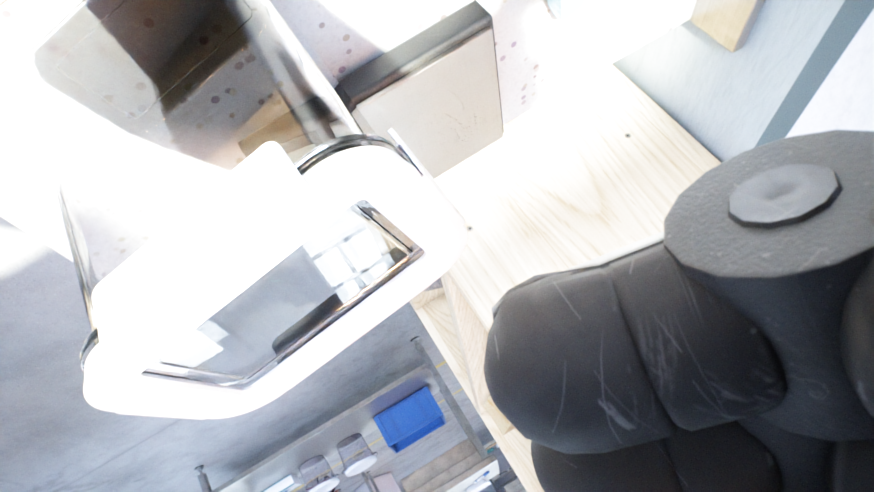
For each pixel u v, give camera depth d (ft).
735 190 0.170
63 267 5.341
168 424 8.967
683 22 1.880
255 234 0.572
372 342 10.509
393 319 10.170
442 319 5.469
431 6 1.302
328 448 12.083
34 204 1.181
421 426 11.612
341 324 0.837
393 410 11.877
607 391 0.167
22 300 5.401
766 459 0.207
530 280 0.221
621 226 2.096
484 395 4.453
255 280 0.636
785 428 0.172
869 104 1.525
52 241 1.279
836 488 0.193
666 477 0.217
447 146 1.558
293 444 10.887
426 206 0.682
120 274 0.632
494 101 1.505
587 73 1.829
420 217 0.696
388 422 11.778
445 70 1.320
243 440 11.114
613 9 1.640
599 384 0.168
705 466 0.213
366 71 1.293
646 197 2.130
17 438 7.162
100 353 0.620
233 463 11.853
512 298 0.198
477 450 10.340
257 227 0.572
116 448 8.720
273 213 0.569
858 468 0.184
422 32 1.305
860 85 1.520
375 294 0.827
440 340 5.380
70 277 5.485
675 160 2.178
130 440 8.745
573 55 1.717
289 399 10.652
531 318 0.184
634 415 0.168
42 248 5.043
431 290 5.366
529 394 0.179
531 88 1.741
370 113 1.308
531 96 1.774
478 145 1.629
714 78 1.989
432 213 0.702
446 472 10.187
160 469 10.197
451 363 5.264
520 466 4.766
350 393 12.074
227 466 11.815
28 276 5.210
